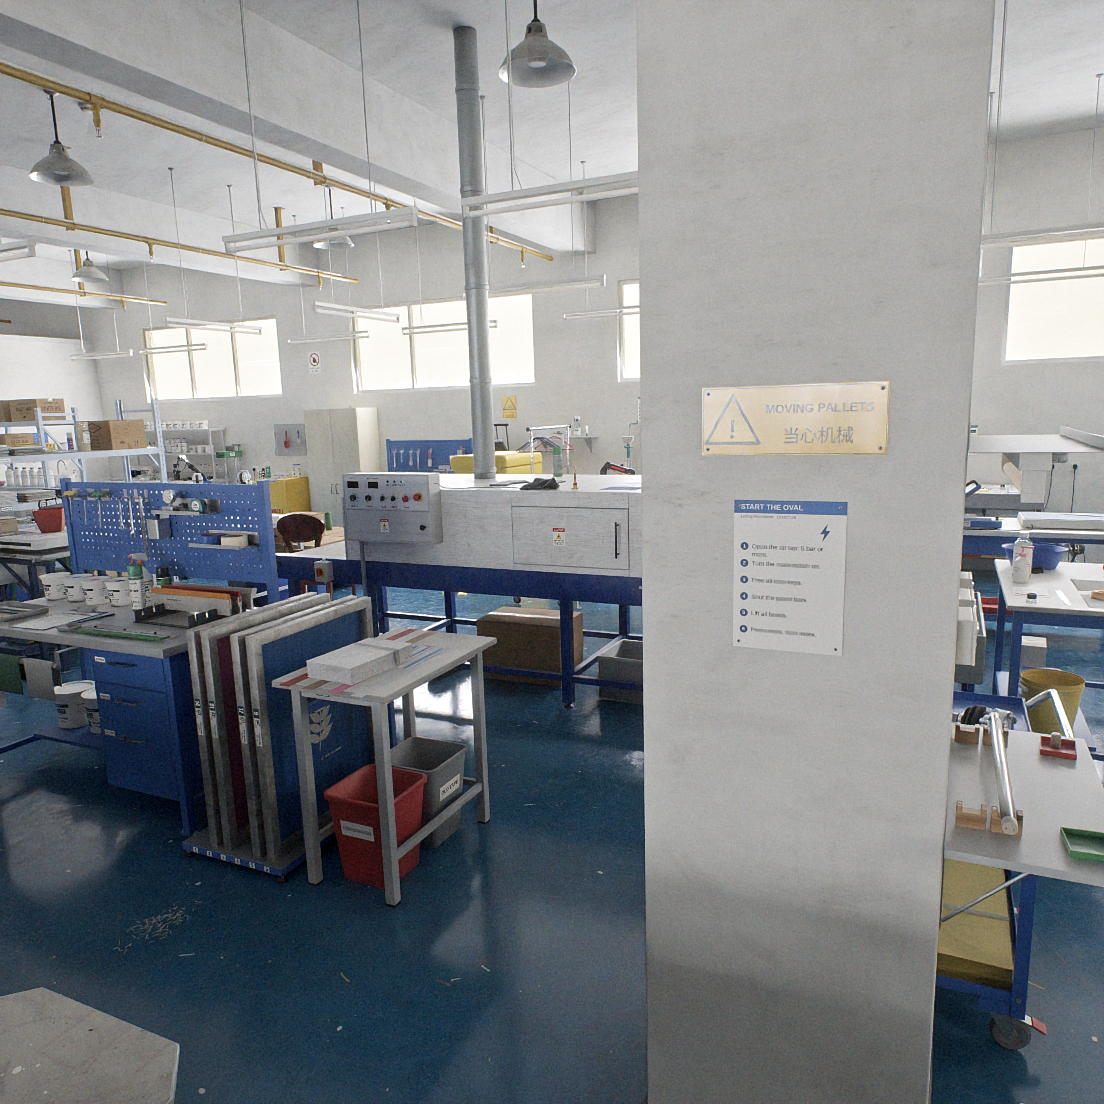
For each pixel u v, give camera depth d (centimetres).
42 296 1185.2
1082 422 792.1
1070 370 788.8
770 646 164.5
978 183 136.1
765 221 151.1
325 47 536.2
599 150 768.4
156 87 445.7
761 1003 179.7
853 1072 173.4
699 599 169.4
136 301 1170.3
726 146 151.7
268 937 284.4
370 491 506.4
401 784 330.1
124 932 289.7
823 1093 177.2
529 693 521.2
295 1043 235.9
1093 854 146.2
